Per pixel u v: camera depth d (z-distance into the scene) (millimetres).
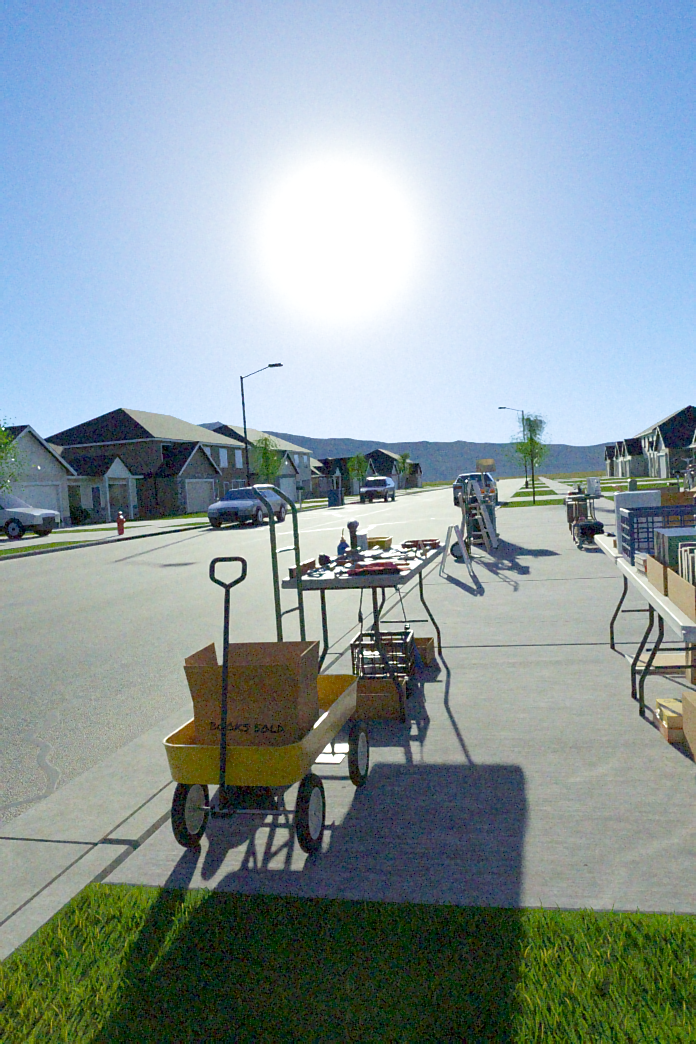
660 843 2473
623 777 3037
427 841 2614
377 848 2588
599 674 4612
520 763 3271
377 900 2210
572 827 2638
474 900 2220
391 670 3921
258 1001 1808
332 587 3960
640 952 1908
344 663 5371
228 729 2656
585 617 6448
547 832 2615
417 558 4544
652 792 2873
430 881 2346
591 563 10179
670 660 4715
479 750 3465
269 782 2455
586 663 4900
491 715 3966
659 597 2621
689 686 4220
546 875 2330
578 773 3113
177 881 2446
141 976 1921
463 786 3067
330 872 2445
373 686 4320
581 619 6373
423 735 3726
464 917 2114
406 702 4283
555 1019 1655
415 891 2294
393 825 2757
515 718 3888
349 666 5271
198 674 2616
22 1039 1730
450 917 2130
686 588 2245
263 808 2636
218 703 2659
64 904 2292
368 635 4911
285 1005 1808
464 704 4194
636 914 2068
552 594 7798
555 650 5323
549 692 4308
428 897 2255
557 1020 1694
